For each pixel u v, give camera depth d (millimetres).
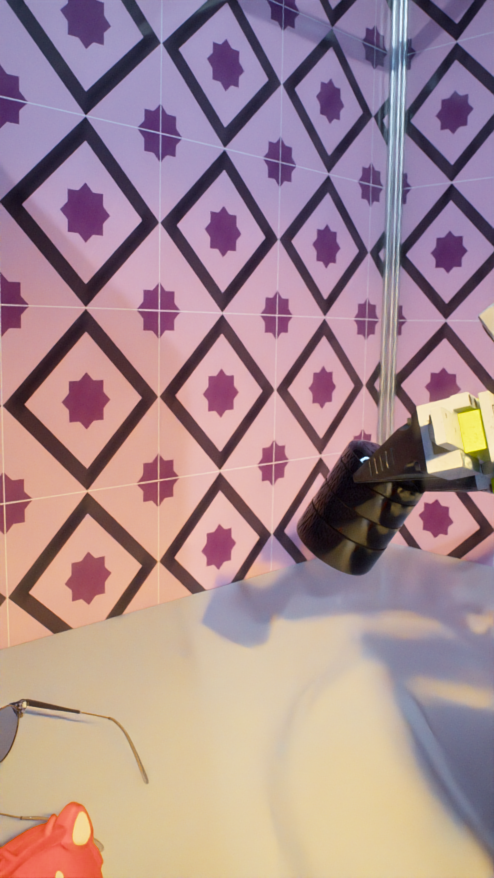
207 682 743
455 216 1129
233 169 965
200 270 946
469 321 1128
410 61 1159
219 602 967
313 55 1045
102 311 853
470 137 1101
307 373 1106
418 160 1165
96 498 875
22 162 767
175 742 631
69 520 852
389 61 1164
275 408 1067
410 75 1161
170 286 916
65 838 392
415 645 839
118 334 871
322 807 544
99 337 854
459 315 1139
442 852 495
